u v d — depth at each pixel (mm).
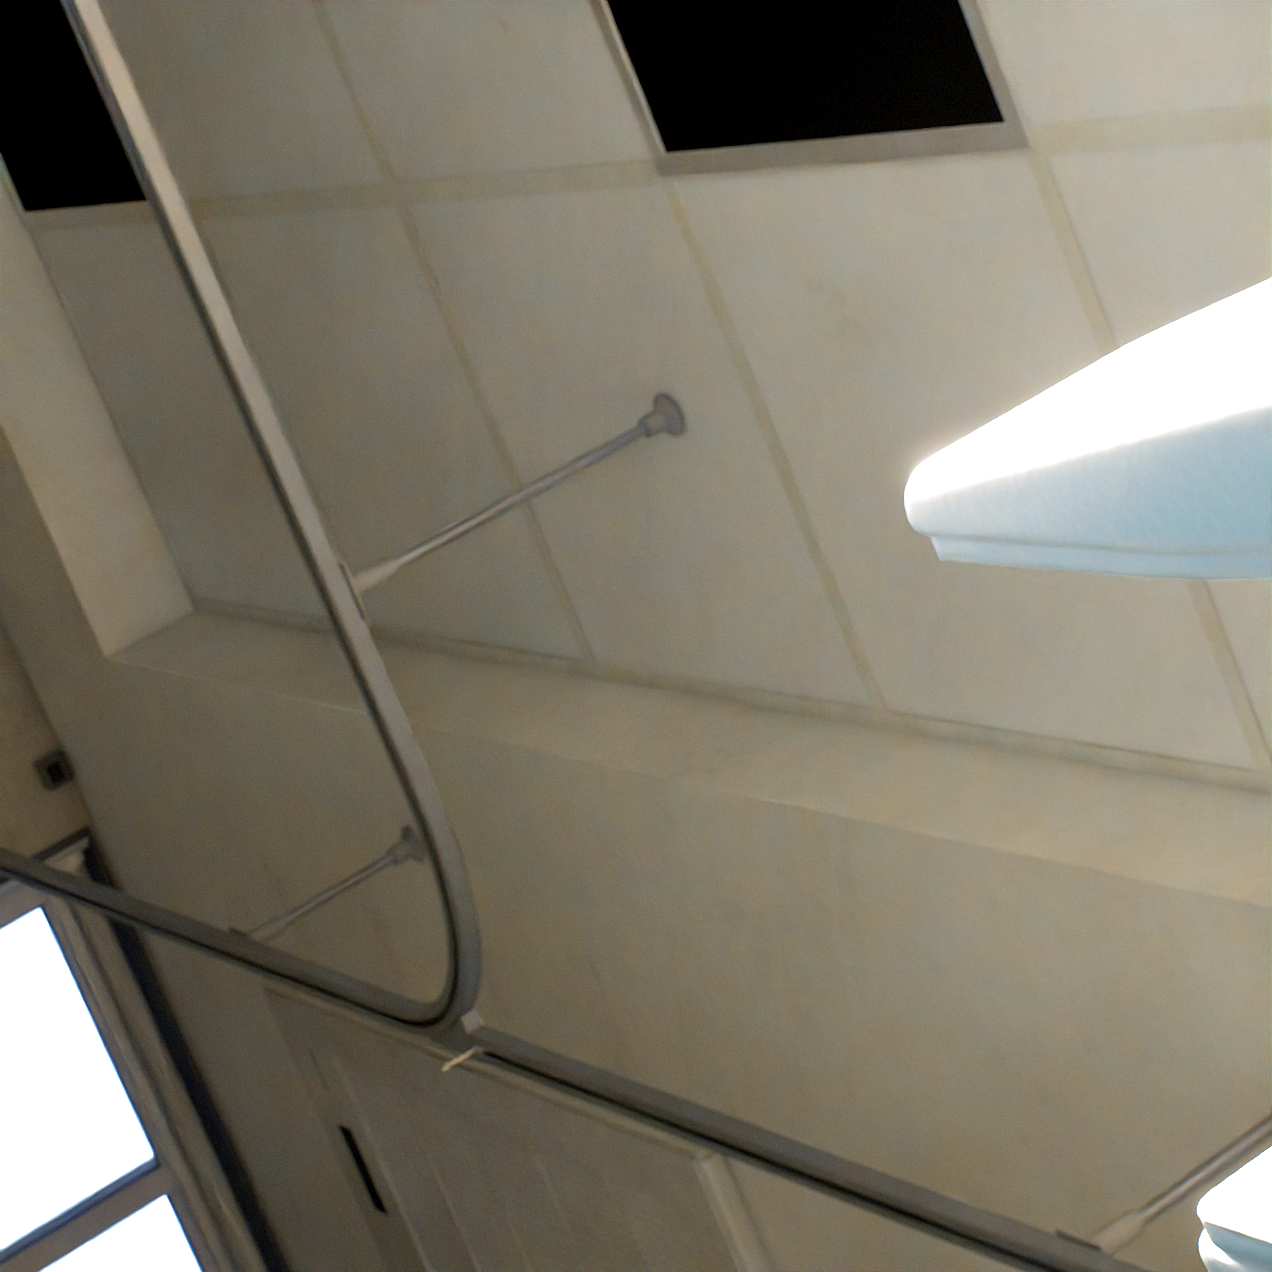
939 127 3039
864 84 3105
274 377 4534
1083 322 2993
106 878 5529
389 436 4312
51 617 5233
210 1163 5629
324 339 4347
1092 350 3000
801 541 3568
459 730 4129
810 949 3595
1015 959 3247
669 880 3809
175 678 4883
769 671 3751
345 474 4480
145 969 5572
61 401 5072
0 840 5448
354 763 4449
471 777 4147
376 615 4602
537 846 4073
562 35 3519
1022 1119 3375
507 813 4104
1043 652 3278
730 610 3764
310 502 3469
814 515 3523
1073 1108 3281
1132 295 2919
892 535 3413
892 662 3522
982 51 2931
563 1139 4315
